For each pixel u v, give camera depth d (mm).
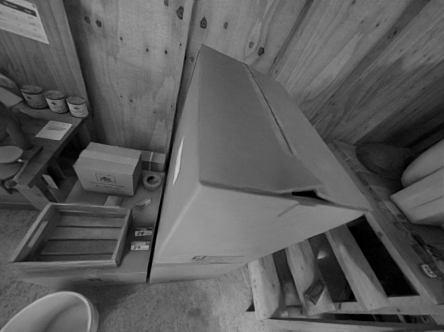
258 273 1213
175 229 385
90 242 803
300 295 1024
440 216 1002
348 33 1032
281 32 993
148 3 843
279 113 587
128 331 957
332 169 485
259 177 313
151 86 1159
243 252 642
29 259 659
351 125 1636
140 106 1264
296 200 331
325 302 1035
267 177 322
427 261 938
